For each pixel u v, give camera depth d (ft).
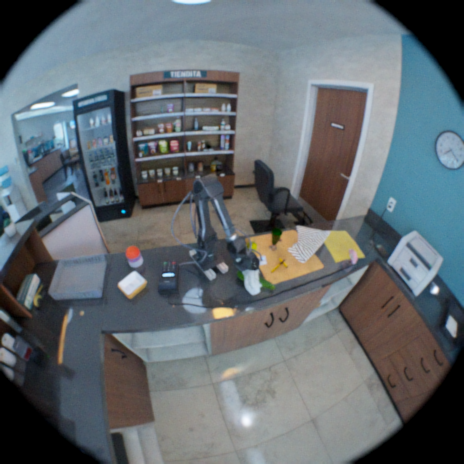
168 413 2.517
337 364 3.477
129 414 1.486
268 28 4.251
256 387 3.247
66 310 1.978
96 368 1.439
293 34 4.339
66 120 18.137
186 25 4.177
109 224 8.127
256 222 8.728
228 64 7.159
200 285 2.800
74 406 0.871
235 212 9.496
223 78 6.704
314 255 3.415
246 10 3.060
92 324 1.943
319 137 6.994
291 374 3.470
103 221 8.297
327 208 7.418
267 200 6.500
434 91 1.443
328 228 4.221
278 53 7.103
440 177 2.169
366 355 3.453
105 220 8.156
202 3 2.652
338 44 3.615
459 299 1.515
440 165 2.090
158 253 3.293
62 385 1.025
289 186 9.522
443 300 1.938
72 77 4.801
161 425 2.209
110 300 2.349
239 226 8.548
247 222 8.836
